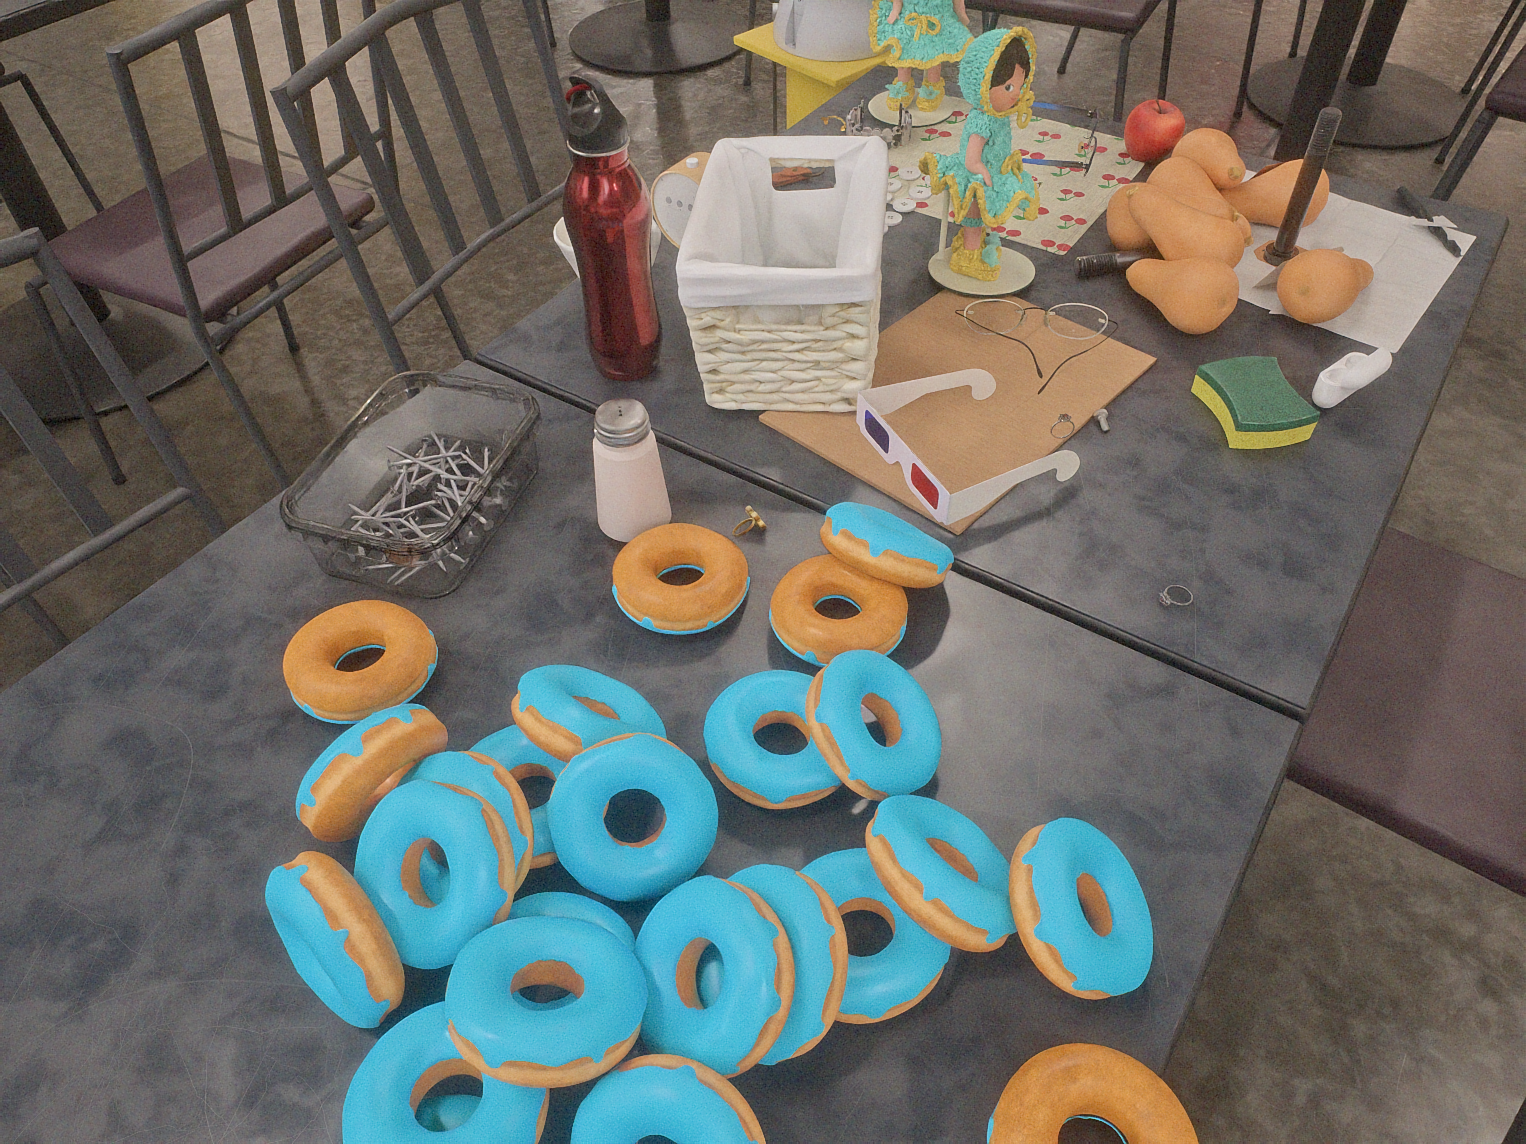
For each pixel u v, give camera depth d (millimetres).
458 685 765
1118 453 916
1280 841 1488
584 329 979
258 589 832
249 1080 587
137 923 650
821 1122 566
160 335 2308
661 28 3333
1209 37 3319
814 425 943
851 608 806
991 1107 570
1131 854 666
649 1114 501
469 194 2759
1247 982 1358
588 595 820
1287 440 914
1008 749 719
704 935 560
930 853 586
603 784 623
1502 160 2761
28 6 1670
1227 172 1104
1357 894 1434
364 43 1283
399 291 2463
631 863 630
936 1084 578
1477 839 977
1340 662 1114
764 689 713
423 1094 538
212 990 621
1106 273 1102
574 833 620
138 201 1824
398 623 760
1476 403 2112
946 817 637
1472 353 2220
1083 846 598
